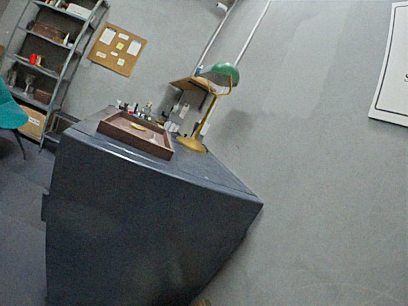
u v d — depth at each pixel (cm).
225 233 49.5
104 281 41.3
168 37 214.0
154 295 49.3
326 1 57.3
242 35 128.2
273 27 90.6
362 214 28.6
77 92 195.2
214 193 43.9
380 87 32.1
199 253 48.8
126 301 46.5
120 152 35.6
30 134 159.2
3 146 122.3
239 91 97.1
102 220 36.3
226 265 55.4
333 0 53.5
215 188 44.3
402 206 21.9
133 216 38.6
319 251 33.2
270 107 69.3
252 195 53.9
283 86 66.7
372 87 34.7
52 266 34.4
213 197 44.1
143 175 36.7
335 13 51.3
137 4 186.6
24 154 130.9
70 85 189.2
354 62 41.0
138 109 229.5
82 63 187.0
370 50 36.5
